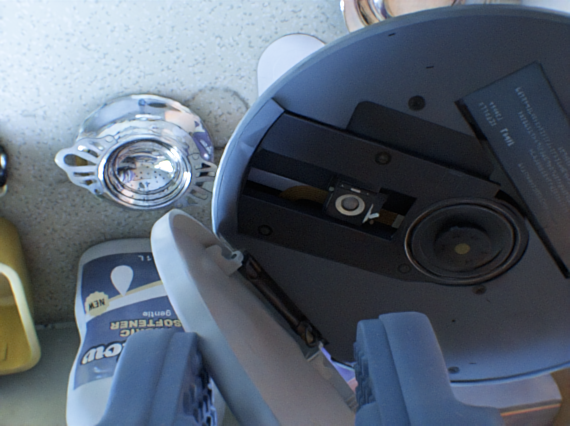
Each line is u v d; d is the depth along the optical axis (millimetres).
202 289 142
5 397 563
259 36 491
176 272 112
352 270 187
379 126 157
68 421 456
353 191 170
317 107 153
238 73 506
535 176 160
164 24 471
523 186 162
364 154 161
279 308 198
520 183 162
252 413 93
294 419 136
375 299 194
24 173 523
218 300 151
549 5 480
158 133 498
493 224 171
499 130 152
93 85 489
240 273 189
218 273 175
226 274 184
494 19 135
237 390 94
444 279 186
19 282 495
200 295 105
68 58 473
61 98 490
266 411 92
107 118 500
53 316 624
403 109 151
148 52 482
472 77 144
